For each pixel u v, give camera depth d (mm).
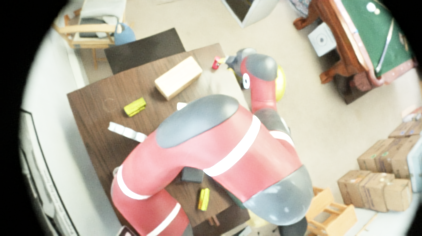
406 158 1680
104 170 762
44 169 610
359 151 2359
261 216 247
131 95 824
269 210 230
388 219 1608
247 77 589
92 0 1160
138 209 445
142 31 1712
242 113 215
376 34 1604
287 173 228
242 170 211
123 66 969
